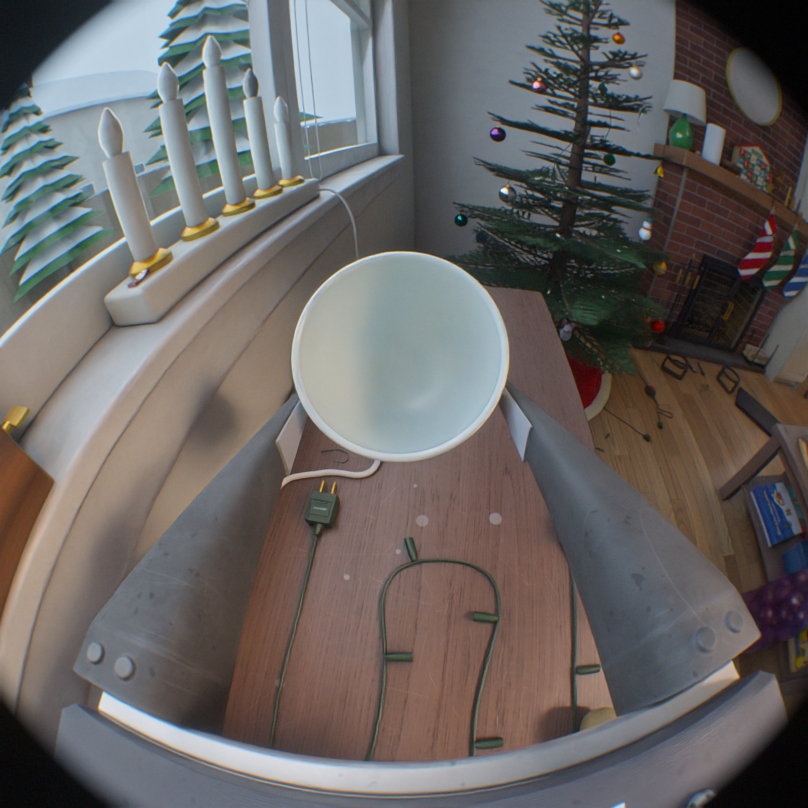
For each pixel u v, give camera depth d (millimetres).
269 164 331
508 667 213
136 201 163
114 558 153
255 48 278
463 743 167
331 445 384
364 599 264
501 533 303
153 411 203
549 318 563
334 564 287
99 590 132
